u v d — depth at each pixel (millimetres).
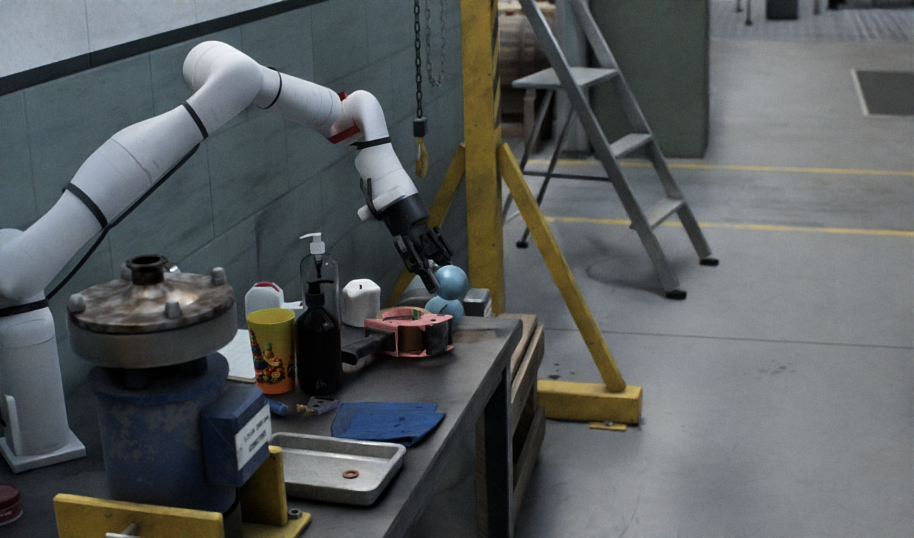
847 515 2890
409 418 1977
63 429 1877
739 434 3346
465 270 4844
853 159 6496
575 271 4786
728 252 4958
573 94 4399
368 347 2189
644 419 3465
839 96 8355
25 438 1844
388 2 3955
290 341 2084
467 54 3229
